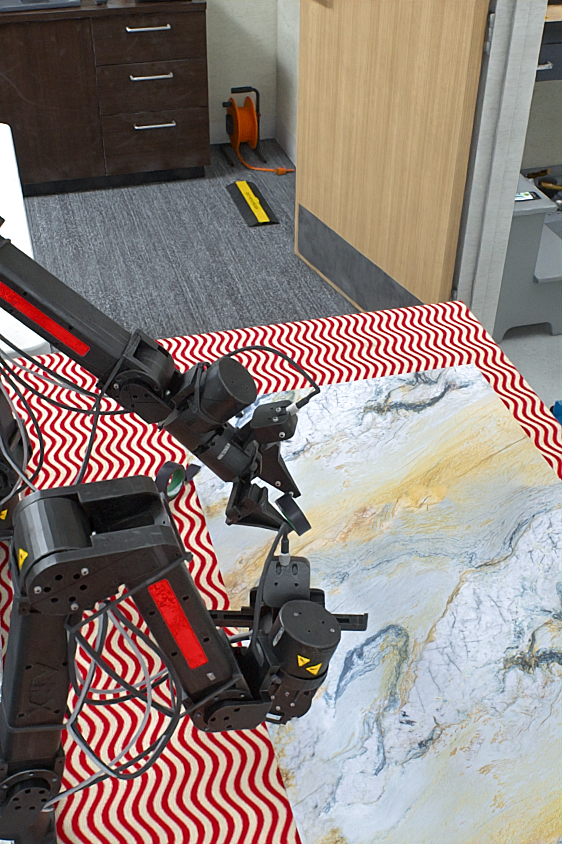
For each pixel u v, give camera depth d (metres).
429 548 1.315
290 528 1.190
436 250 2.892
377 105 2.951
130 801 1.018
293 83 4.277
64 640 0.790
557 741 1.080
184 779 1.039
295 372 1.641
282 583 0.973
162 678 0.939
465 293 2.976
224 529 1.338
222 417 1.115
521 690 1.133
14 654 0.800
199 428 1.126
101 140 4.029
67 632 0.765
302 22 3.202
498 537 1.333
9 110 3.853
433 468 1.446
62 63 3.804
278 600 0.974
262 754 1.065
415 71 2.735
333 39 3.065
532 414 1.559
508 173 2.765
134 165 4.133
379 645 1.183
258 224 3.933
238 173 4.345
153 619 0.811
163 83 3.962
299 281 3.591
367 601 1.238
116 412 1.156
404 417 1.543
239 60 4.417
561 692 1.132
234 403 1.096
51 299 1.062
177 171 4.256
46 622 0.771
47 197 4.125
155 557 0.747
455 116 2.634
